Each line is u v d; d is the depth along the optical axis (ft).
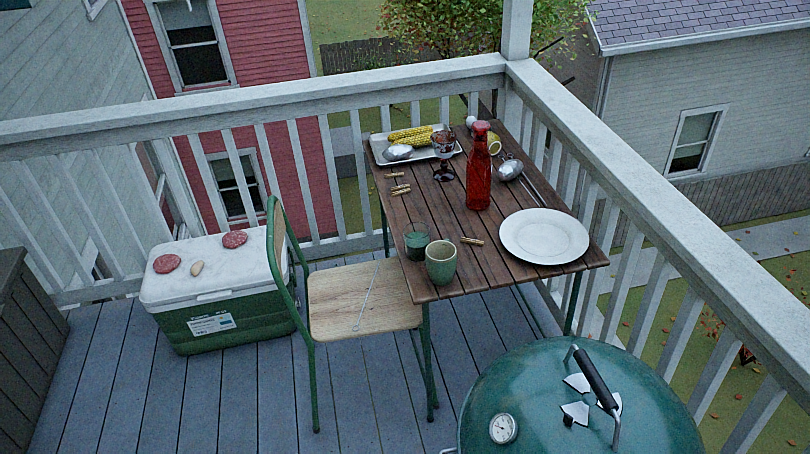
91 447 6.374
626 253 5.131
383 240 8.478
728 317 3.903
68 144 6.433
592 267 5.014
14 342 6.502
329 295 6.071
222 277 6.656
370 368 7.054
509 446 3.316
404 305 5.893
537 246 5.222
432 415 6.334
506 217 5.625
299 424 6.471
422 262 5.150
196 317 6.874
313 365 5.655
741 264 3.859
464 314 7.700
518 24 6.695
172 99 6.565
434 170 6.398
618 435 3.085
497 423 3.421
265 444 6.291
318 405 6.661
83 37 14.171
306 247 8.218
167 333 6.986
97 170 6.720
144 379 7.100
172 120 6.539
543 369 3.625
